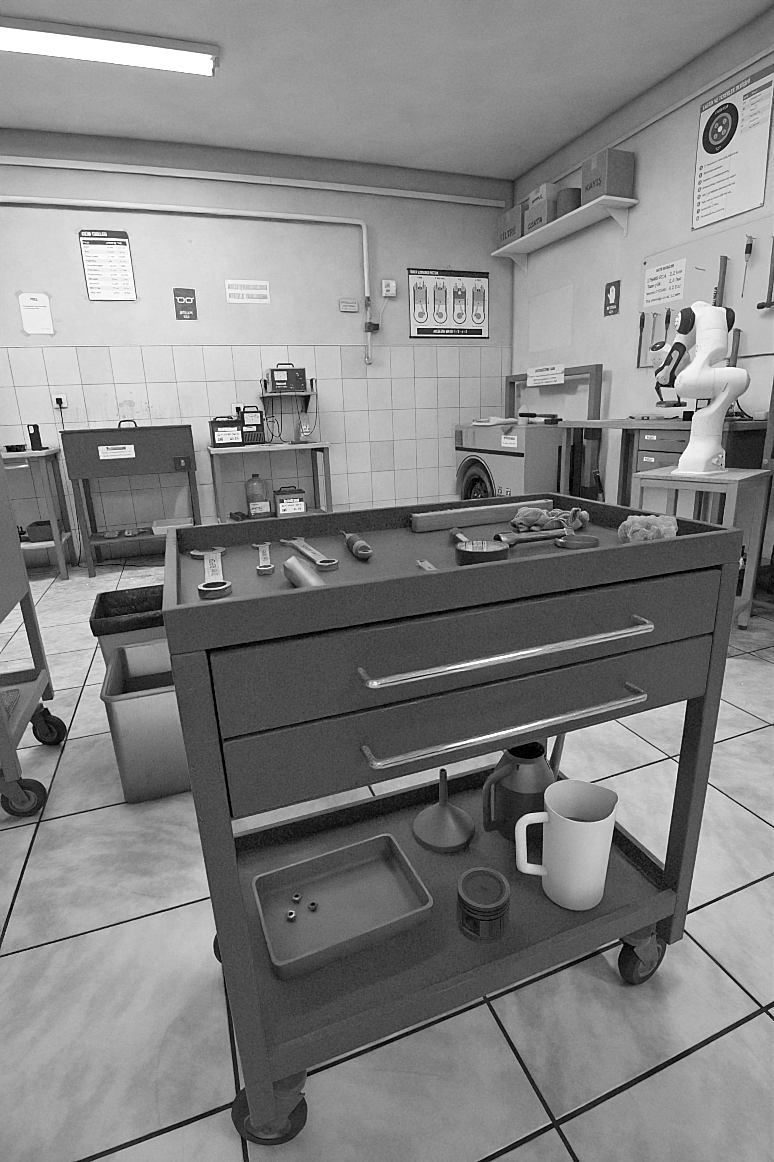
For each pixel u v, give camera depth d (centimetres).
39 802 139.0
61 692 204.7
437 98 317.9
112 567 382.3
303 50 269.8
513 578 57.7
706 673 72.1
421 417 462.8
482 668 59.1
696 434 215.3
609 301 364.7
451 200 424.8
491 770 114.4
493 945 79.5
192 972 98.0
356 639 53.1
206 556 76.5
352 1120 75.8
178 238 371.1
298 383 402.2
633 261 341.9
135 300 371.3
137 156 351.4
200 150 362.5
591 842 80.3
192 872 120.5
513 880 90.7
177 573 60.8
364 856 95.5
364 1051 84.8
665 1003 89.7
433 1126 74.8
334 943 76.3
